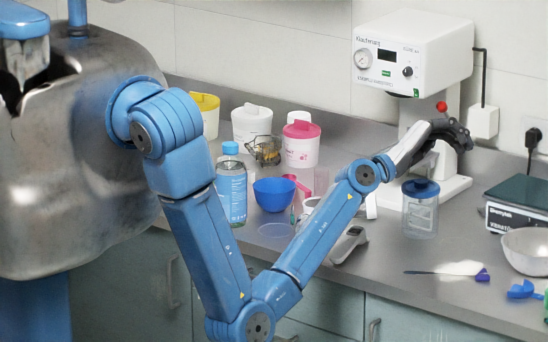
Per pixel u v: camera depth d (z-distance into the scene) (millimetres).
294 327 3598
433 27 3677
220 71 4342
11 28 2872
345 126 4108
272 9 4164
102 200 3011
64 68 2981
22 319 3079
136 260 3855
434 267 3452
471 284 3370
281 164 4043
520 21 3716
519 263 3377
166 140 2923
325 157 4088
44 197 2922
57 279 3063
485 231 3633
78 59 2963
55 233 2945
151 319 3886
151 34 4460
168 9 4391
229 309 3107
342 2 4017
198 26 4342
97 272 3957
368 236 3611
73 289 4033
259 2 4184
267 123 4099
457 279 3394
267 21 4187
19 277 2961
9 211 2906
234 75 4315
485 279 3379
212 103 4200
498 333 3249
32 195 2914
